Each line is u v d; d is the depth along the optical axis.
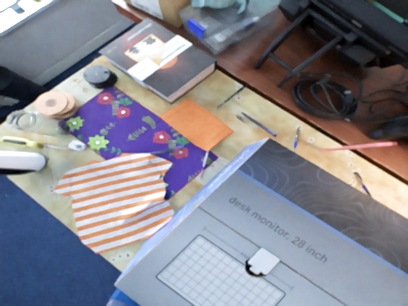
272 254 0.237
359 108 0.408
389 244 0.240
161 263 0.238
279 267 0.236
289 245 0.241
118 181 0.389
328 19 0.295
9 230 1.072
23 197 1.108
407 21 0.218
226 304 0.228
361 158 0.393
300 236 0.243
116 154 0.402
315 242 0.241
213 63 0.398
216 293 0.231
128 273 0.236
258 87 0.420
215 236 0.244
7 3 0.802
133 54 0.395
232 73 0.429
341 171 0.390
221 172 0.355
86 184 0.389
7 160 0.320
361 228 0.244
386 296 0.228
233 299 0.229
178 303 0.229
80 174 0.393
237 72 0.428
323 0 0.267
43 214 1.087
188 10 0.431
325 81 0.374
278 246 0.241
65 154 0.404
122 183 0.388
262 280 0.233
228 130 0.406
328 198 0.252
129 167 0.394
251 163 0.262
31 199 1.105
